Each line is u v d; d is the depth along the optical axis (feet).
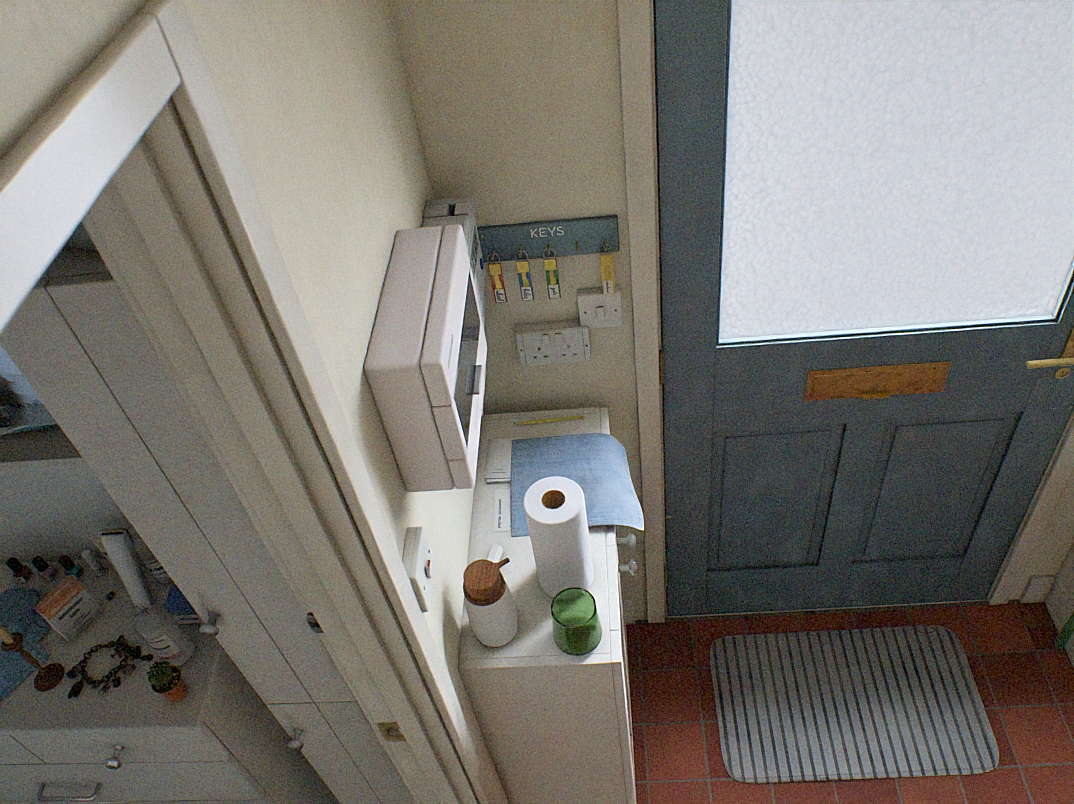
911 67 4.499
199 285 2.298
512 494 5.571
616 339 5.789
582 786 5.906
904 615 8.019
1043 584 7.744
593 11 4.263
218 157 2.112
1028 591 7.816
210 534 4.239
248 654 5.090
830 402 6.187
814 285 5.524
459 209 4.647
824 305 5.639
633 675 7.905
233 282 2.339
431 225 4.564
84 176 1.554
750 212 5.147
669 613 8.227
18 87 1.460
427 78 4.520
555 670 4.729
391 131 4.101
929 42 4.403
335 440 2.844
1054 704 7.261
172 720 5.050
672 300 5.549
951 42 4.400
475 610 4.548
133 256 2.280
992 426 6.364
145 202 2.116
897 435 6.447
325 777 6.410
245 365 2.516
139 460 3.849
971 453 6.580
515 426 6.015
